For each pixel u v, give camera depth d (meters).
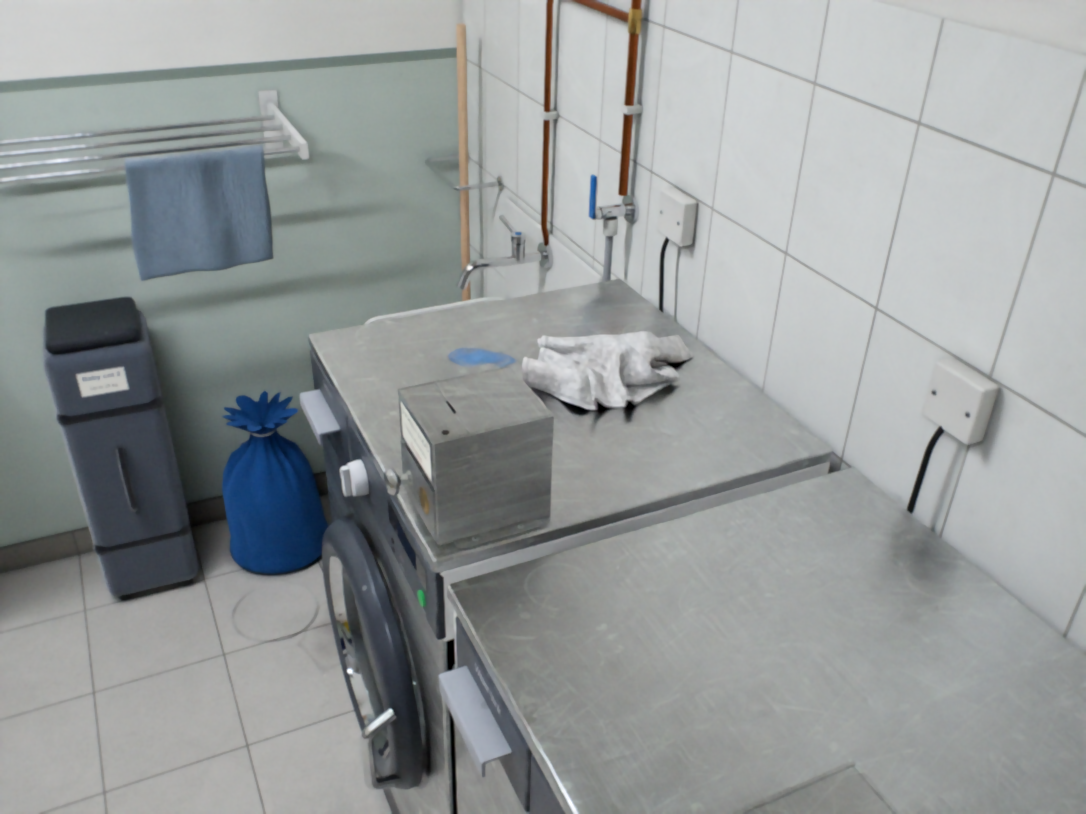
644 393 1.479
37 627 2.488
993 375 1.166
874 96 1.245
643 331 1.592
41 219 2.261
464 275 2.172
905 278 1.263
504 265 2.200
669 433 1.396
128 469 2.368
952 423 1.201
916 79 1.178
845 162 1.318
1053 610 1.158
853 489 1.295
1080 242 1.025
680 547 1.186
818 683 1.009
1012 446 1.163
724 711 0.975
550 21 1.964
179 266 2.087
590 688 0.995
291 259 2.570
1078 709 0.989
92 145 2.064
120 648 2.436
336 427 1.527
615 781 0.903
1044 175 1.047
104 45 2.140
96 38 2.127
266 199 2.096
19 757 2.158
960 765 0.928
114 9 2.114
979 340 1.174
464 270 2.171
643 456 1.346
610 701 0.982
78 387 2.216
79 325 2.225
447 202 2.680
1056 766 0.930
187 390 2.629
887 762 0.928
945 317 1.215
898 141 1.224
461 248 2.599
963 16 1.108
